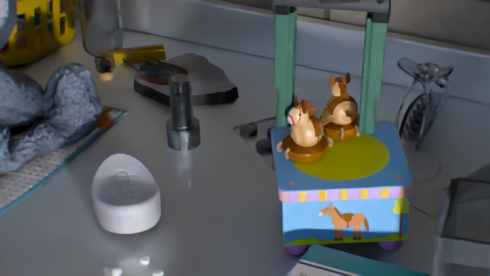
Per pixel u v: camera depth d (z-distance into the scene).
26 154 0.995
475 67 1.071
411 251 0.879
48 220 0.931
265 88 1.125
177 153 1.019
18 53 1.170
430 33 1.096
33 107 1.000
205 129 1.056
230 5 1.180
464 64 1.075
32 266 0.876
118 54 1.178
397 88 1.117
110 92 1.127
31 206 0.950
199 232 0.910
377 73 0.830
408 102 1.091
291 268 0.864
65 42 1.218
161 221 0.925
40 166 1.001
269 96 1.110
